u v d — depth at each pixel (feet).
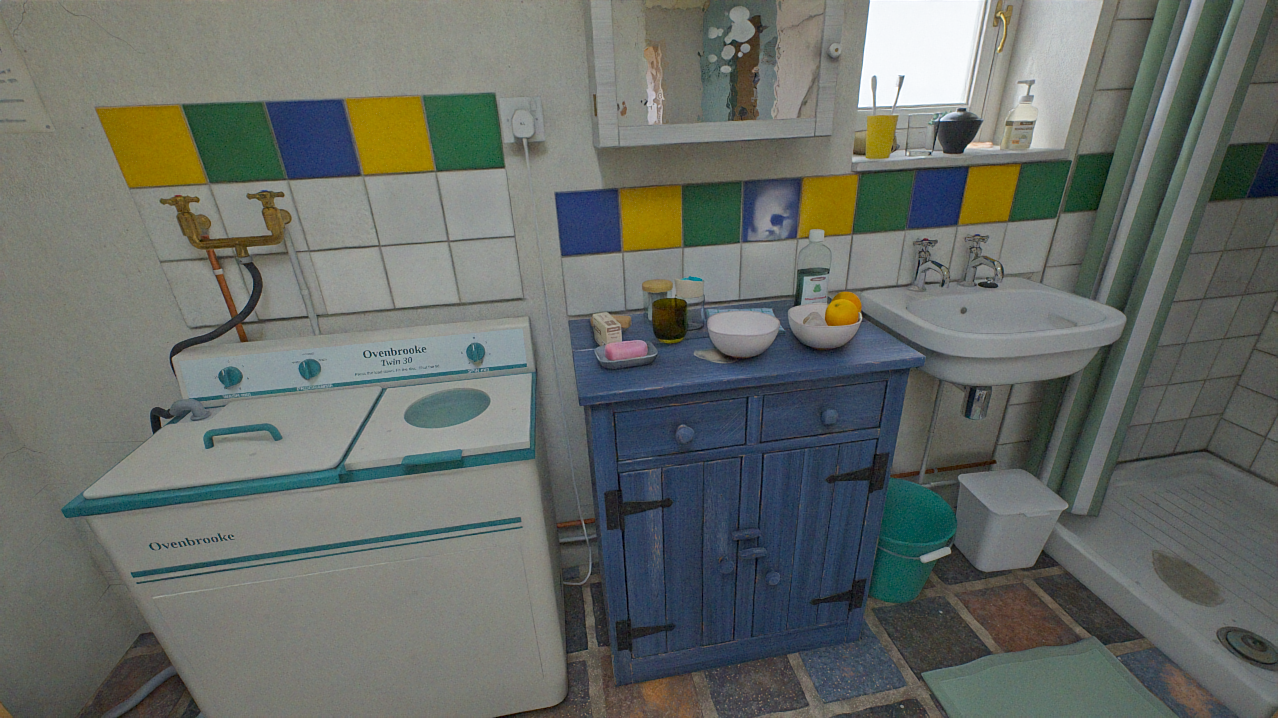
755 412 3.563
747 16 3.421
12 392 4.058
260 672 3.541
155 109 3.476
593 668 4.620
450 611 3.600
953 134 4.541
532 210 4.151
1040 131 4.880
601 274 4.411
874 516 4.144
